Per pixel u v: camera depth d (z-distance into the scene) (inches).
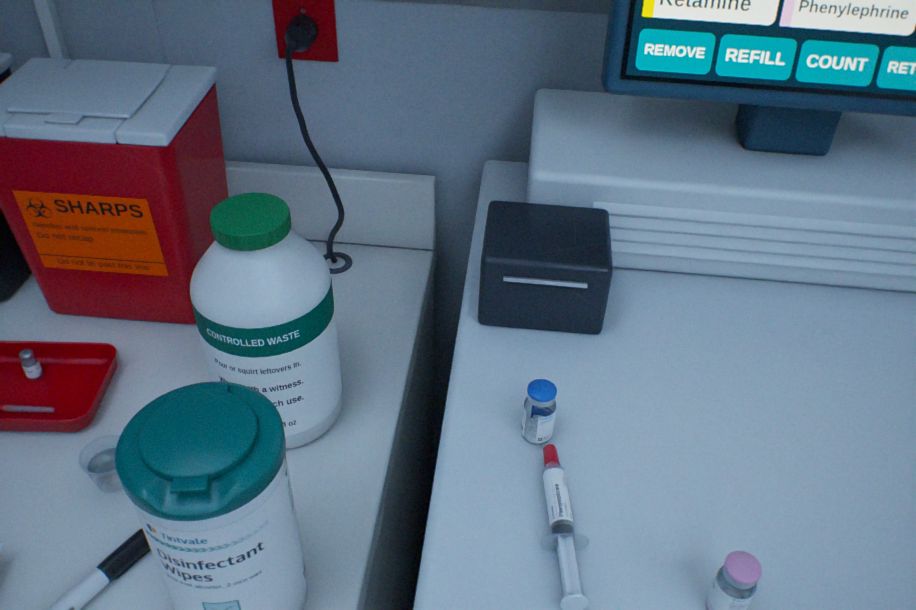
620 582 20.63
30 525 27.86
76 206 31.84
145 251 33.13
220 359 27.86
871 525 22.11
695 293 29.78
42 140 29.92
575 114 32.00
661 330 28.16
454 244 41.87
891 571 21.01
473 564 20.94
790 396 25.84
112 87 31.74
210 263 26.77
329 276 28.40
